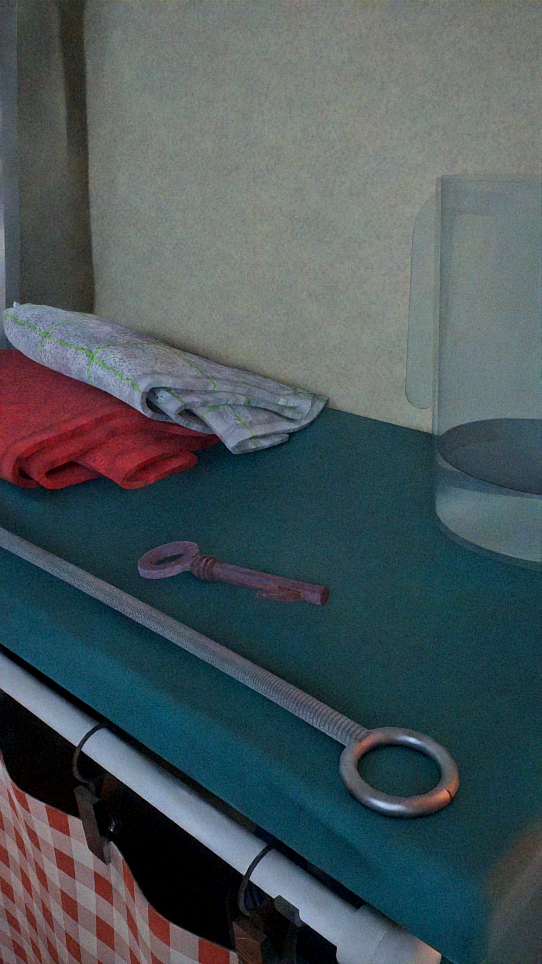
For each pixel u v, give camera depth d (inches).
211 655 10.21
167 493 15.54
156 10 21.82
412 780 8.50
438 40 16.87
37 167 27.25
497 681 10.10
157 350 17.31
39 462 15.13
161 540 13.67
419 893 7.53
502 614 11.56
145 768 11.42
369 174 18.83
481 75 16.47
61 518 14.46
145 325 25.74
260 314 22.32
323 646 10.78
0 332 22.70
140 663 10.40
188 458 16.79
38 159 27.10
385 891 7.85
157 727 9.86
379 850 7.80
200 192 22.57
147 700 9.91
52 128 26.15
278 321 21.95
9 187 21.51
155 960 11.99
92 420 15.91
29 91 26.42
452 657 10.57
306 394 20.31
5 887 16.51
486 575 12.62
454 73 16.83
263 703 9.67
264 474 16.48
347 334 20.52
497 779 8.52
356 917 9.09
